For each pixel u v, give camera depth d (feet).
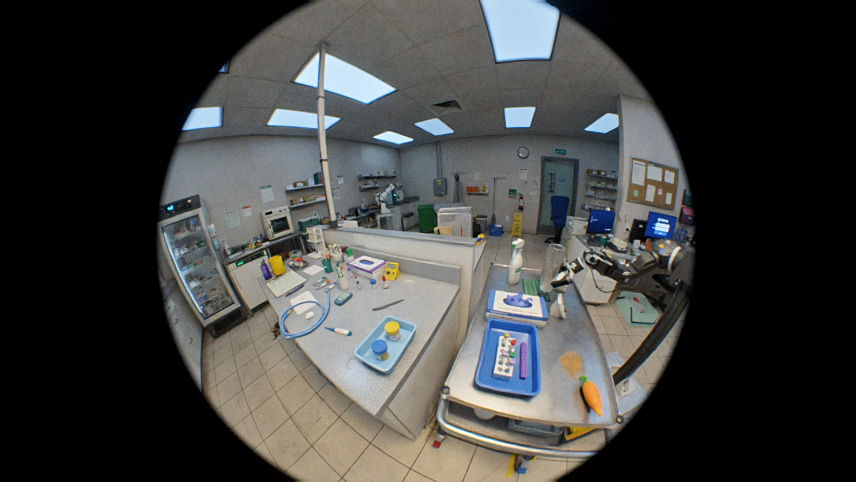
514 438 1.073
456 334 2.899
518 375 1.155
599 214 4.435
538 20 1.336
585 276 4.372
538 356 1.177
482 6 1.359
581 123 6.292
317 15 1.136
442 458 1.628
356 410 2.557
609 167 8.040
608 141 7.319
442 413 0.962
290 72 2.556
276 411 1.973
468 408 1.594
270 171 6.539
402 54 3.128
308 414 2.196
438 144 14.584
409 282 2.686
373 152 13.445
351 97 5.213
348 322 1.839
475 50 2.921
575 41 1.466
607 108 3.753
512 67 3.444
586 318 1.541
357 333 1.678
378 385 1.106
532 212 12.821
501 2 1.145
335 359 1.320
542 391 0.942
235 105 2.525
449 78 4.560
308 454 1.330
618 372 1.203
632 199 3.739
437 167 15.369
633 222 3.935
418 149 15.701
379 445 1.861
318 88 2.551
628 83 1.732
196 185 3.147
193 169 2.827
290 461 1.036
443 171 15.408
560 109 5.536
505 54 2.906
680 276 0.582
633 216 3.910
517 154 11.721
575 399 0.752
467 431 0.783
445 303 2.138
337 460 1.397
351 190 12.148
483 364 1.346
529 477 0.922
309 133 7.665
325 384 3.072
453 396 1.046
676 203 2.355
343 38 2.059
